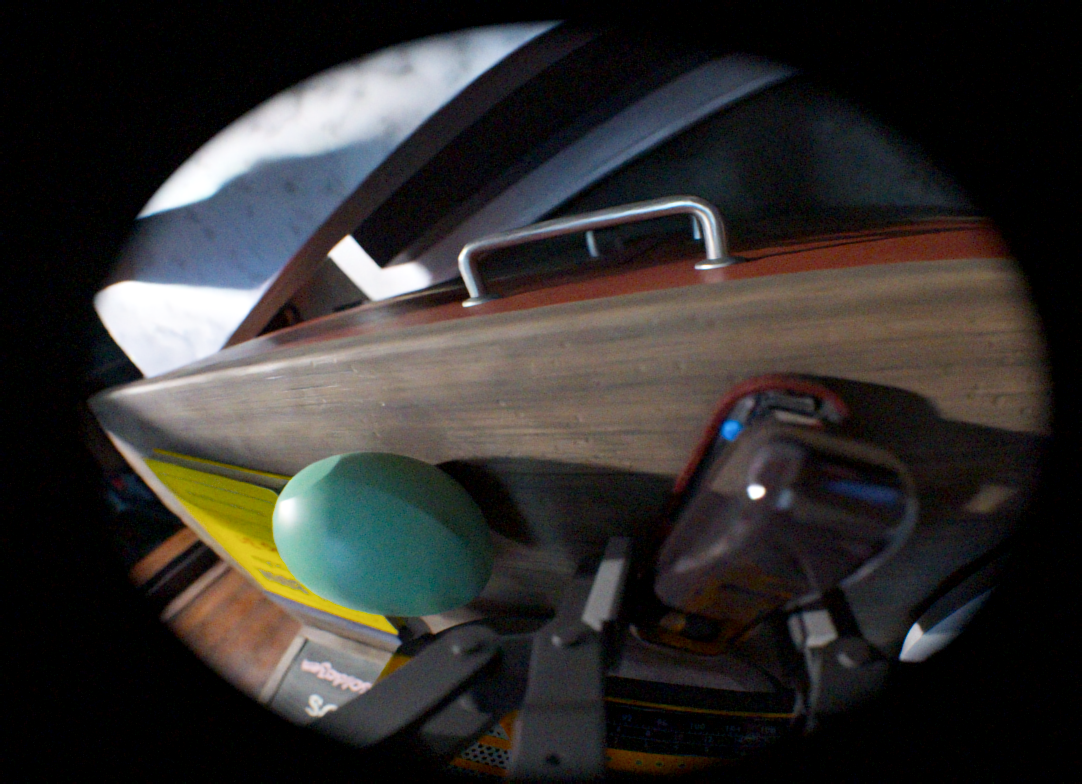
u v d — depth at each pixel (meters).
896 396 0.088
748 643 0.166
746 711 0.126
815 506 0.055
